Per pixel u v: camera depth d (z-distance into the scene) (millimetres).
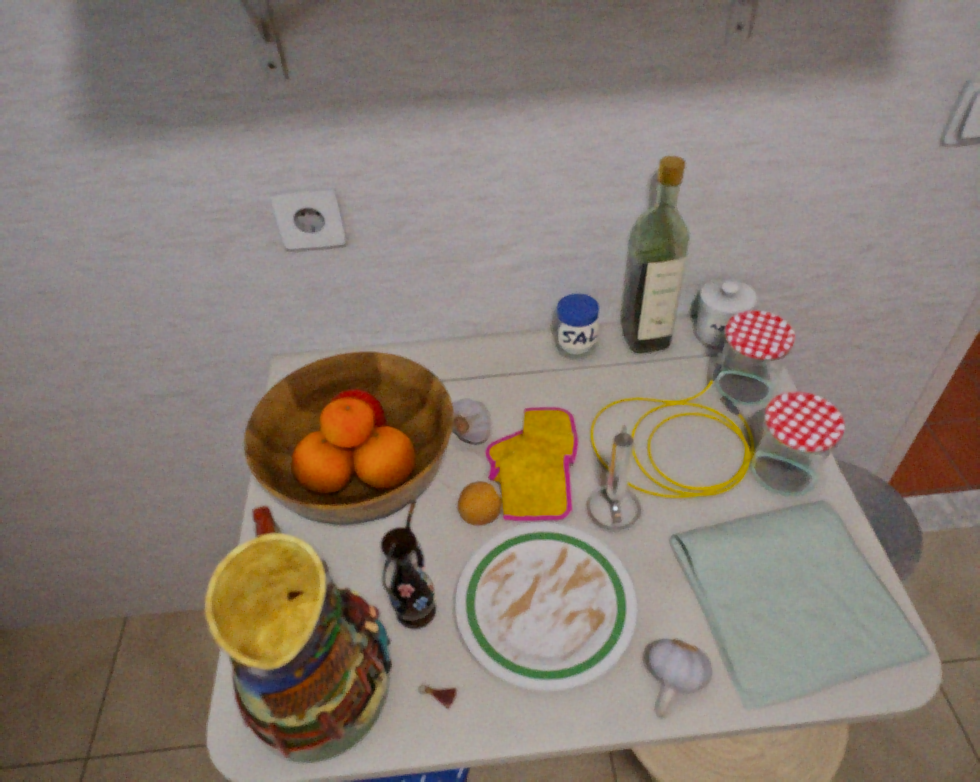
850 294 1110
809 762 940
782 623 757
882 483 1291
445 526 863
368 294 1024
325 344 1085
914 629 749
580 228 977
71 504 1305
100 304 993
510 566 814
